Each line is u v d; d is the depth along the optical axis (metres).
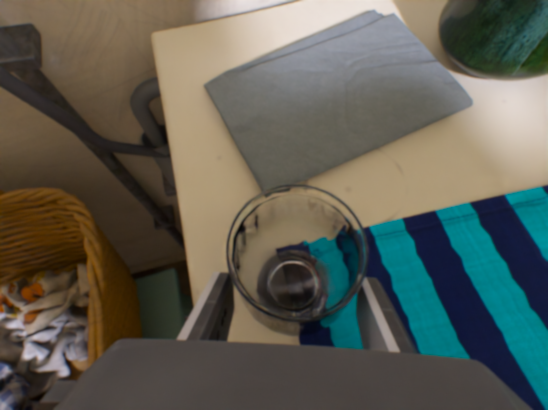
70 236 0.575
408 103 0.255
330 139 0.246
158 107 0.515
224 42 0.305
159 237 0.930
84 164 0.591
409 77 0.265
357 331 0.200
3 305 0.572
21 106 0.464
